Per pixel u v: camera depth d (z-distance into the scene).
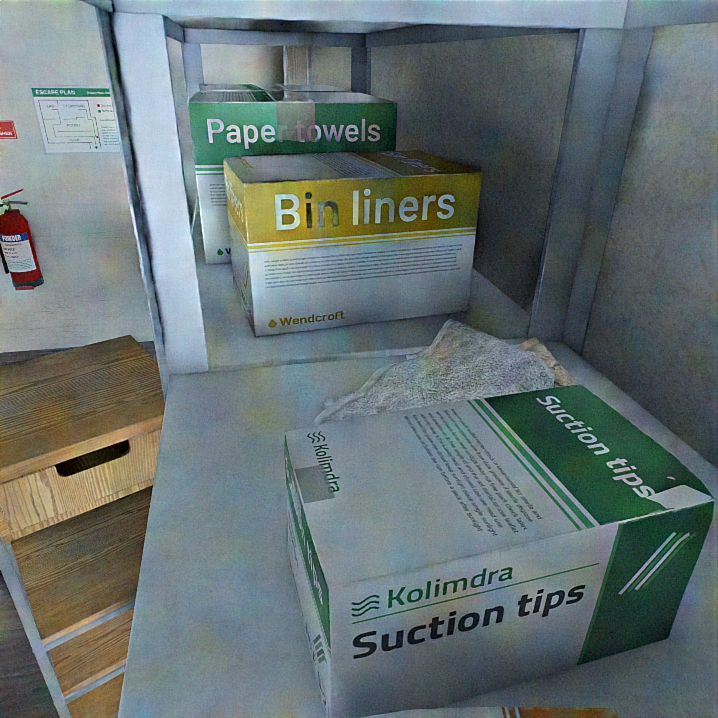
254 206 0.508
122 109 0.391
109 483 1.334
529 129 0.631
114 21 0.373
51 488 1.250
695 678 0.258
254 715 0.241
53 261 3.187
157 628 0.277
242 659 0.263
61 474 1.263
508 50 0.660
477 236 0.791
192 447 0.406
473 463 0.251
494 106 0.707
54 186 3.013
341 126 0.718
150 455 1.373
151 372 1.535
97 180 3.045
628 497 0.233
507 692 0.251
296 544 0.264
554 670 0.257
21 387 1.455
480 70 0.736
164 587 0.298
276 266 0.540
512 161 0.675
